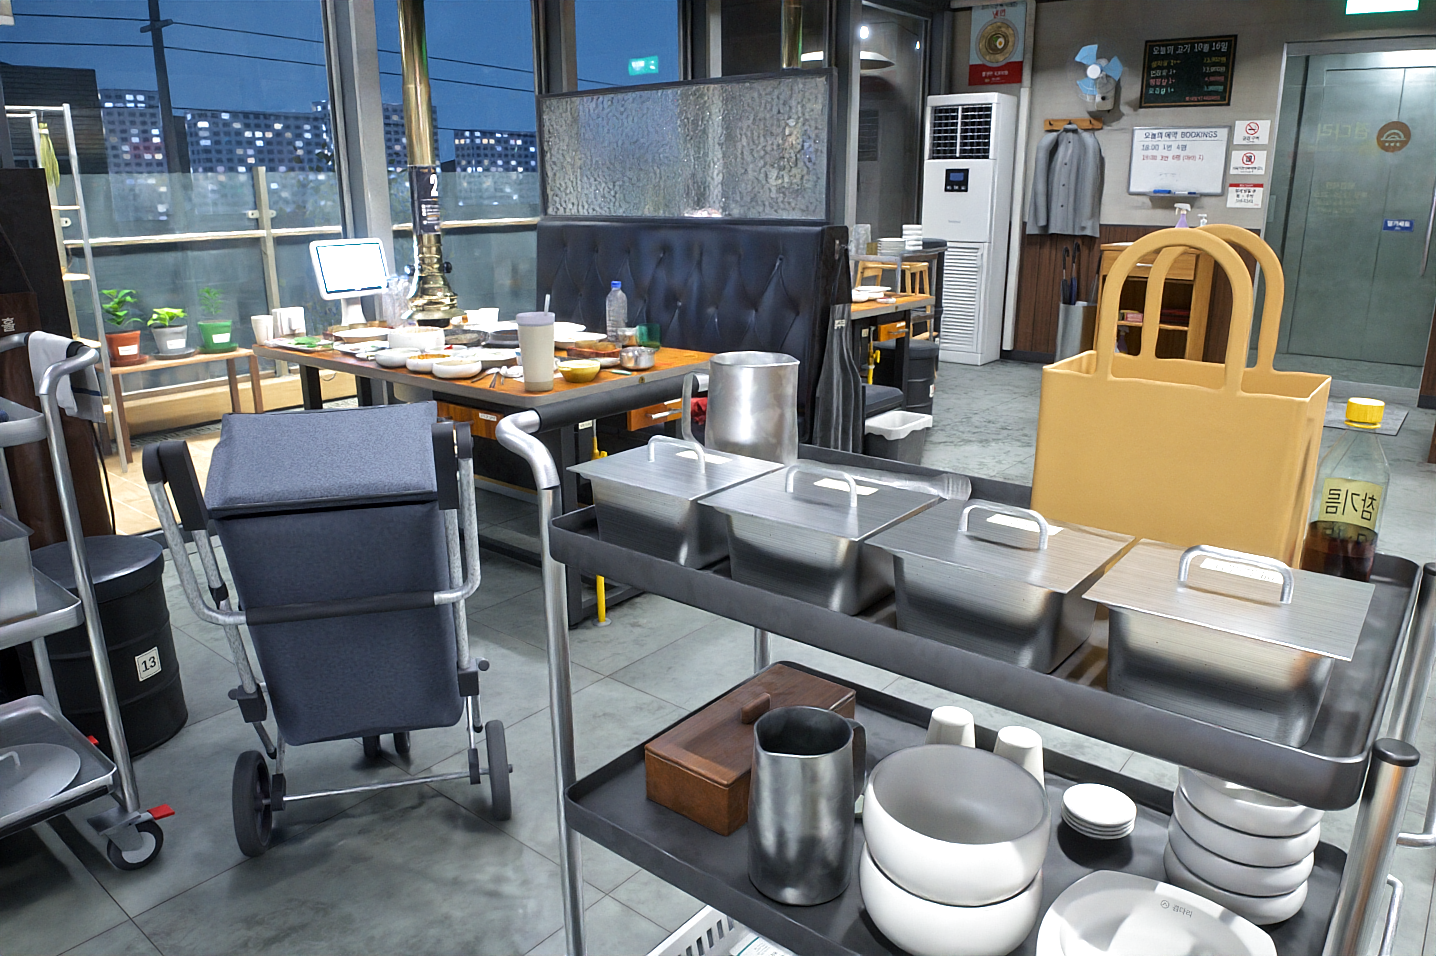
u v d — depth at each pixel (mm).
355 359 3084
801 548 866
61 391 1721
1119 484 908
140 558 2185
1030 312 7118
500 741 1929
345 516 1559
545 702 2459
